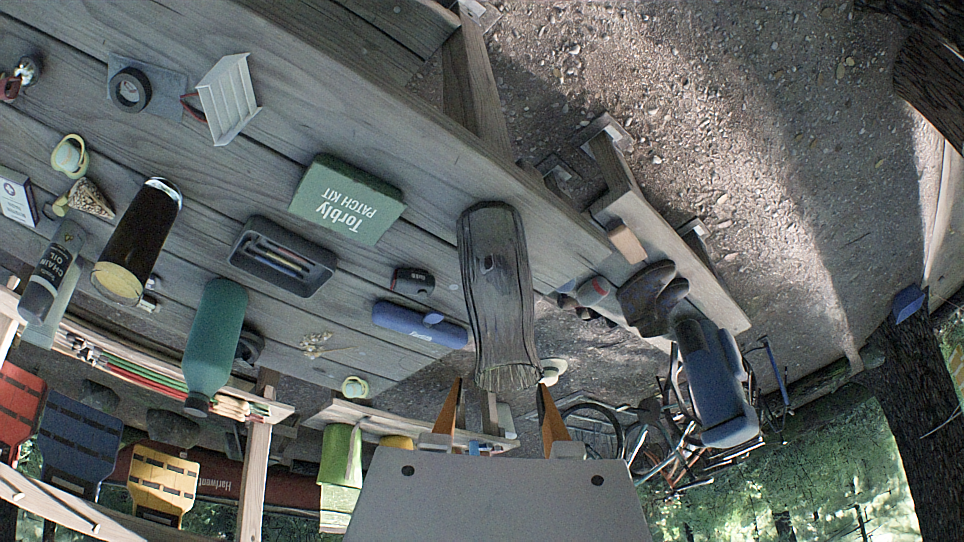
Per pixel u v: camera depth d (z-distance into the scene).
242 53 0.324
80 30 0.260
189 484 1.431
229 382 1.884
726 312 1.383
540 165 1.405
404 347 0.755
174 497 1.355
